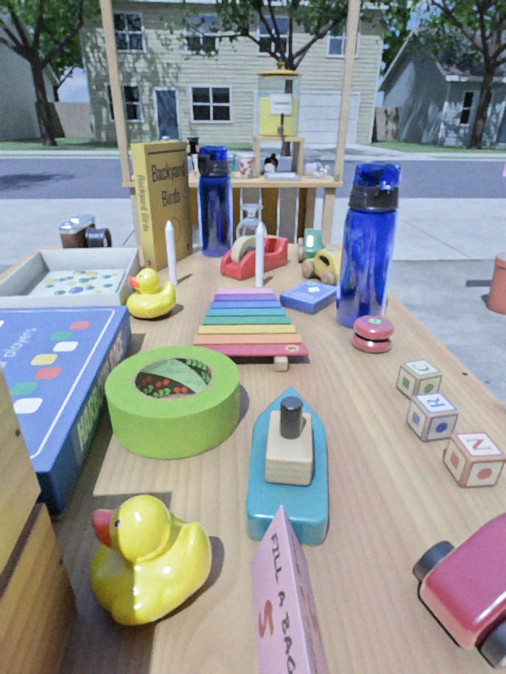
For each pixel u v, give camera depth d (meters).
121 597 0.241
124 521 0.241
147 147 0.748
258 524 0.300
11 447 0.186
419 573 0.273
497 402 0.467
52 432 0.332
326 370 0.523
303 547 0.306
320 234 0.896
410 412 0.422
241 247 0.805
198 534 0.258
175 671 0.236
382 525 0.323
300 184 1.802
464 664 0.240
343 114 1.691
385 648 0.247
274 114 1.878
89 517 0.327
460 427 0.428
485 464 0.344
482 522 0.326
